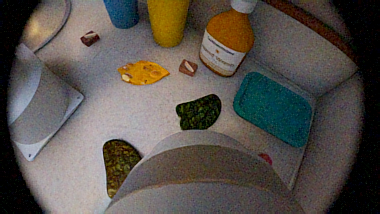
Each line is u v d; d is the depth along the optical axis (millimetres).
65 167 200
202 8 297
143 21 336
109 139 224
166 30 268
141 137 230
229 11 206
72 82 256
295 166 233
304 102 267
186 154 50
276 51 276
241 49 225
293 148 247
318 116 261
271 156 238
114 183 194
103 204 187
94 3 352
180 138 95
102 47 295
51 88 194
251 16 255
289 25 229
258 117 260
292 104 278
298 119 266
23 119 158
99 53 288
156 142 230
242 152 55
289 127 258
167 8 227
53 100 198
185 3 233
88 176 200
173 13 237
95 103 245
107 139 224
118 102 250
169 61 296
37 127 183
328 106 248
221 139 94
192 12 317
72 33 304
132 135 230
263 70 311
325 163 186
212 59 269
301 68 270
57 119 212
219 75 294
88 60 279
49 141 211
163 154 55
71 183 192
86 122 231
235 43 220
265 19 245
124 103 250
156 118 245
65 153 208
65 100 227
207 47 259
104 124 233
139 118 242
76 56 280
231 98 275
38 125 183
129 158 210
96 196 190
